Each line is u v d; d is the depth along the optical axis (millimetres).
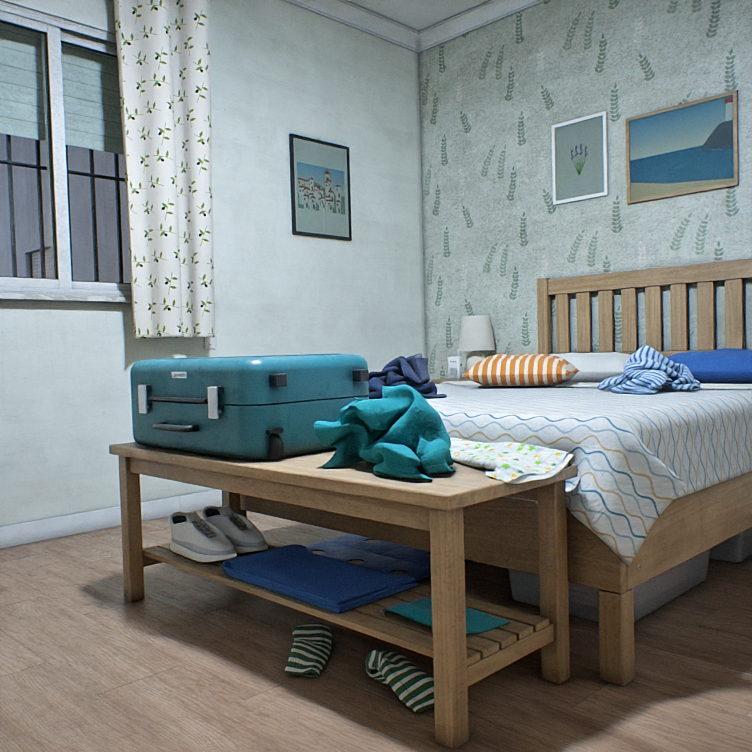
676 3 3355
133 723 1426
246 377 1689
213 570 1939
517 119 3972
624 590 1518
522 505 1668
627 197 3545
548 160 3851
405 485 1354
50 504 2937
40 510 2910
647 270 3454
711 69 3261
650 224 3485
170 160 3029
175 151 3063
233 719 1430
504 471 1394
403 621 1533
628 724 1368
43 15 2922
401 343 4349
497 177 4080
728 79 3213
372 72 4171
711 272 3252
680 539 1706
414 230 4423
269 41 3671
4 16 2826
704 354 2913
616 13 3556
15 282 2858
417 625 1508
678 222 3393
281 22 3722
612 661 1530
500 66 4033
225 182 3497
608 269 3644
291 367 1752
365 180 4137
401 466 1422
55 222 2969
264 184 3654
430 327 4470
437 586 1304
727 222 3243
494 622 1503
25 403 2868
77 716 1461
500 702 1467
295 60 3786
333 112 3968
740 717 1383
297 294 3803
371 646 1764
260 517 3206
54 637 1882
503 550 1711
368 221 4155
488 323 3987
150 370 1985
